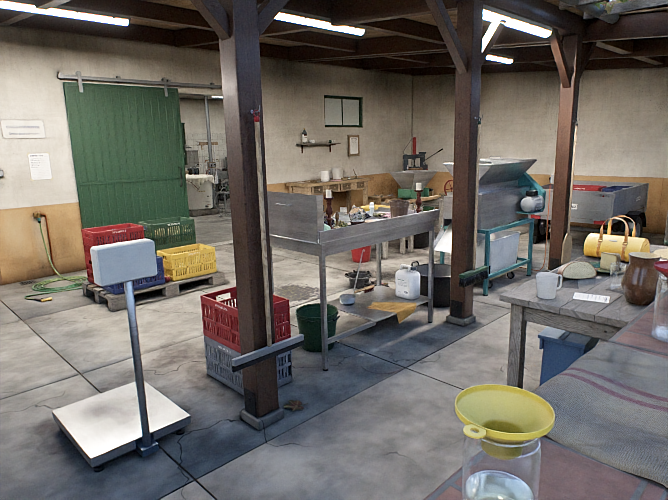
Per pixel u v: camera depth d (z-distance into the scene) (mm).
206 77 7021
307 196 3067
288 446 2485
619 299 2273
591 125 7952
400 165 10335
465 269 3933
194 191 10576
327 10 4489
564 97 5014
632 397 928
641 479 716
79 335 4034
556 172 5193
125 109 6236
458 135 3775
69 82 5745
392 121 9969
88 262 5013
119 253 2168
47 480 2276
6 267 5619
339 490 2162
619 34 4774
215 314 3065
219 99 13394
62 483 2253
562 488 701
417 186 3832
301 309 3750
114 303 4590
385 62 8722
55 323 4327
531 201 5049
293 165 8337
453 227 3942
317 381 3154
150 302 4836
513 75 8718
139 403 2355
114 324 4265
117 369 3398
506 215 5017
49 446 2536
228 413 2805
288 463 2353
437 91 9857
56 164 5837
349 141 9166
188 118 12949
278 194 3271
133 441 2396
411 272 4026
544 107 8430
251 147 2372
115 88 6119
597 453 769
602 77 7726
